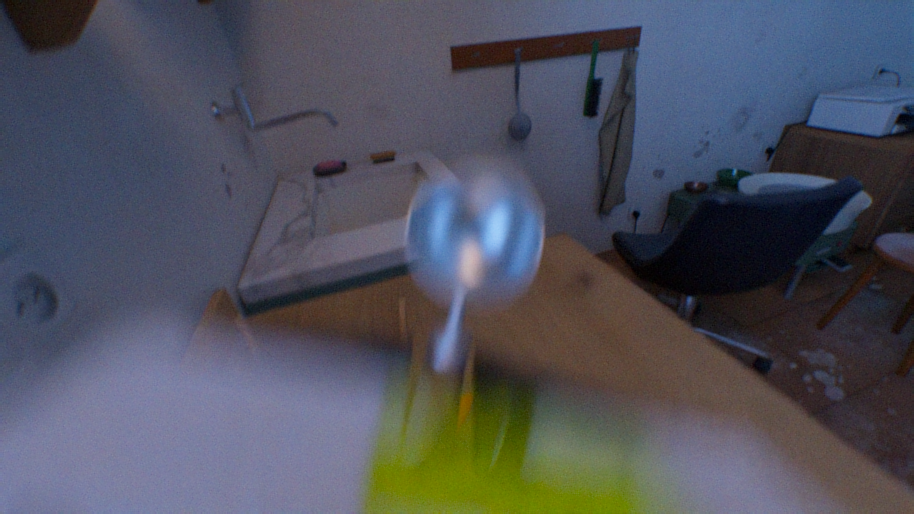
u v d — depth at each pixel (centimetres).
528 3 134.9
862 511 30.6
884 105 170.8
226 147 86.5
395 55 128.5
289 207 103.6
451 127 147.6
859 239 191.8
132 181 47.2
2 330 25.7
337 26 118.8
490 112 150.0
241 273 75.8
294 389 5.1
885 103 171.2
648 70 165.4
